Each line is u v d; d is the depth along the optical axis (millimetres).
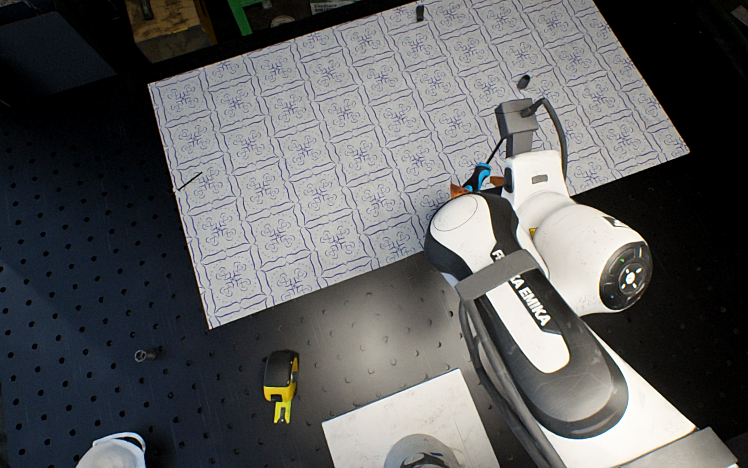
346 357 839
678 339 844
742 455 1594
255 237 910
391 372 830
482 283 311
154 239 911
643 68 1026
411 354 839
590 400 228
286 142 975
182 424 806
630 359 834
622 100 1000
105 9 1337
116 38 1656
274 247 903
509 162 475
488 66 1030
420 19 1067
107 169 960
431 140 974
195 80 1025
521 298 289
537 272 301
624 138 972
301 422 805
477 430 786
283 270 889
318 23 1072
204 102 1007
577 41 1049
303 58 1041
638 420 223
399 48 1047
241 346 846
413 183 943
